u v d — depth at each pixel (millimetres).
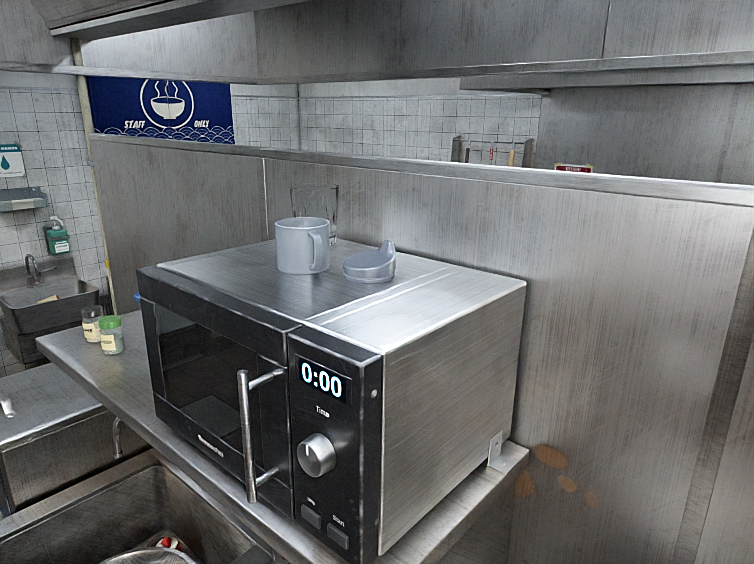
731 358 601
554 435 779
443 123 3356
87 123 1635
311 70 1882
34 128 2884
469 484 729
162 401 823
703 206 586
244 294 668
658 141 2578
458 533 667
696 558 682
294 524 656
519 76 2103
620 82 1868
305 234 732
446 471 671
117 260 1710
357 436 518
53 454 1379
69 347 1136
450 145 3359
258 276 741
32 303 2952
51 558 1354
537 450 805
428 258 859
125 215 1590
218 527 1359
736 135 2369
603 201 656
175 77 1797
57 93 2930
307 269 749
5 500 1409
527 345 774
